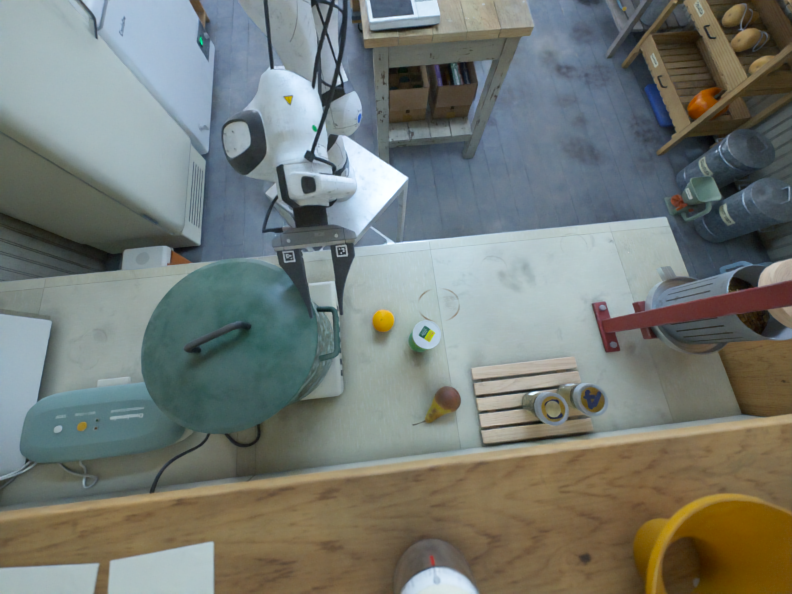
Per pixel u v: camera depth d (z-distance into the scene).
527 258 0.883
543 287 0.859
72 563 0.218
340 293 0.471
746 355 0.775
